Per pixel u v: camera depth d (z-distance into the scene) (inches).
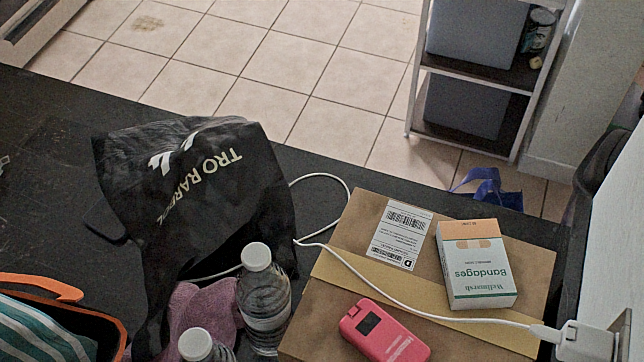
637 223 22.76
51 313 31.76
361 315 26.68
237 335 31.32
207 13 103.80
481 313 27.50
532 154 80.06
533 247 29.61
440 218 30.66
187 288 30.43
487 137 83.19
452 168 83.27
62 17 98.81
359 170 37.68
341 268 28.93
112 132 38.74
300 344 26.77
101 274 33.50
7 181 37.40
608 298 23.61
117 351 28.21
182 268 32.17
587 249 29.54
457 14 69.84
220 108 90.40
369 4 104.94
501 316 27.40
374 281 28.50
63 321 31.66
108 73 95.11
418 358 25.50
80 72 95.29
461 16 69.87
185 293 30.12
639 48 62.91
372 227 30.38
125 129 38.99
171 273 31.65
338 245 29.77
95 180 37.39
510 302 27.22
